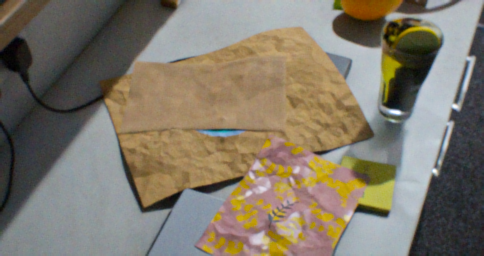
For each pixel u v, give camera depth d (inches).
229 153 37.58
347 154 38.15
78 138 39.20
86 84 42.16
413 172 37.23
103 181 37.10
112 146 38.77
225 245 33.42
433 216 70.10
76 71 42.96
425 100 40.87
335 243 33.38
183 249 33.35
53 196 36.47
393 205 35.79
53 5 39.78
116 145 38.81
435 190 72.30
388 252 33.90
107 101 40.97
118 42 44.76
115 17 46.50
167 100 40.99
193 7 47.11
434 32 34.95
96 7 44.37
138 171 36.89
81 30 43.47
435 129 39.31
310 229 33.97
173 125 39.01
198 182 36.13
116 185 36.91
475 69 84.62
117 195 36.46
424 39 35.22
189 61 43.18
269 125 38.67
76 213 35.71
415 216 35.31
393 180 36.39
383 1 43.41
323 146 38.12
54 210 35.86
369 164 37.14
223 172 36.81
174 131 38.44
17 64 35.90
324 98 39.81
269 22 45.93
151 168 36.82
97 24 45.12
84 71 42.95
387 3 43.43
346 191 35.86
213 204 35.12
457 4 46.96
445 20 45.83
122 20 46.27
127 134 39.16
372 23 45.72
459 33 44.92
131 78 42.13
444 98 40.96
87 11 43.48
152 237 34.66
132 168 37.09
